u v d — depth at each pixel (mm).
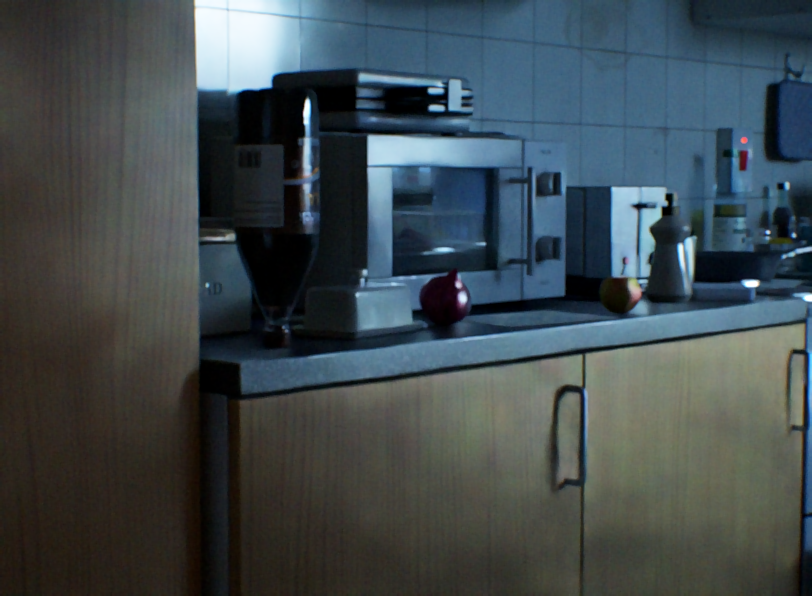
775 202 3612
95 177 1519
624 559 2177
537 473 2017
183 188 1602
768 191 3586
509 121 2868
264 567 1666
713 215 3318
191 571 1637
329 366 1718
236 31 2366
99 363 1535
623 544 2173
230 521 1646
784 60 3608
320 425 1718
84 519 1531
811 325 2551
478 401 1919
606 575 2146
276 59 2430
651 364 2202
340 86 2107
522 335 1971
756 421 2430
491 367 1935
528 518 2007
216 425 1651
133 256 1559
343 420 1744
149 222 1571
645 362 2190
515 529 1988
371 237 2041
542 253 2302
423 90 2112
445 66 2727
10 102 1444
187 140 1602
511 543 1984
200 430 1670
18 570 1477
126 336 1558
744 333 2389
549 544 2044
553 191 2293
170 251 1593
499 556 1967
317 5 2490
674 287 2407
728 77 3429
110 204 1534
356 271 1917
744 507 2417
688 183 3331
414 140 2093
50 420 1495
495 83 2832
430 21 2692
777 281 3112
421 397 1840
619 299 2212
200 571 1646
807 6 3118
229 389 1632
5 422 1458
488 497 1944
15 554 1474
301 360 1685
